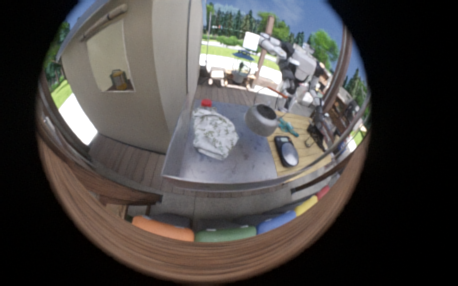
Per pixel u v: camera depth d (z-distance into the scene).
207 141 0.443
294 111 2.077
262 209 0.649
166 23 0.361
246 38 1.788
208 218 0.628
